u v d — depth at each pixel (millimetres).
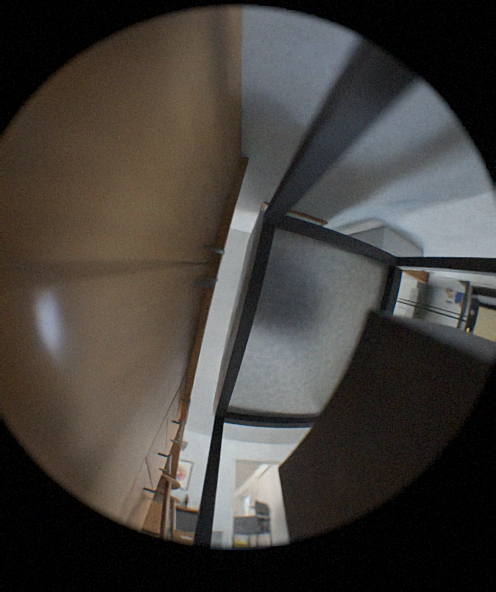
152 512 404
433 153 171
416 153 216
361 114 77
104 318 115
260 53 144
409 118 140
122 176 95
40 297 53
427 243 612
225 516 840
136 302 167
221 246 617
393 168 328
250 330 576
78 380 82
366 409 136
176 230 230
